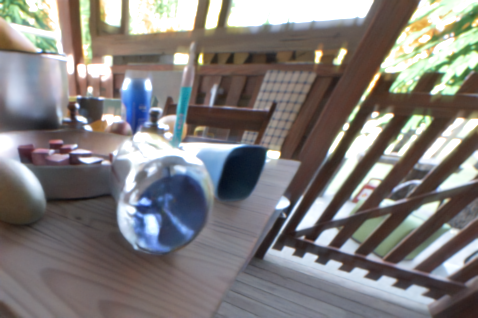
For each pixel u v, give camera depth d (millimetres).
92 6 1419
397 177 1037
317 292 1308
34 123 448
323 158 1097
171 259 193
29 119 438
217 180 279
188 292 162
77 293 158
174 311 148
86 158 334
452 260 1620
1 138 399
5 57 366
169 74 1278
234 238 224
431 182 988
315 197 1248
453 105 841
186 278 174
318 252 1361
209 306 152
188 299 157
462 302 1096
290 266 1497
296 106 1059
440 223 1039
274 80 1053
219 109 790
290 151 1166
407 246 1145
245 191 306
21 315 142
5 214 202
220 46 1176
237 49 1146
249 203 297
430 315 1198
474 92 819
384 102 926
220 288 167
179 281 171
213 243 216
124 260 190
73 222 239
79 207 269
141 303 152
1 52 356
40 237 214
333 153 1113
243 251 207
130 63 1384
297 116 1081
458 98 828
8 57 367
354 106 955
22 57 373
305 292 1304
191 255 199
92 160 326
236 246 213
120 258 192
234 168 321
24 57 374
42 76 404
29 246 201
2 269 175
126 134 438
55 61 411
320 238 1804
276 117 1119
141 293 160
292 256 1590
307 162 1139
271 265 1498
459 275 1096
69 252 196
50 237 214
